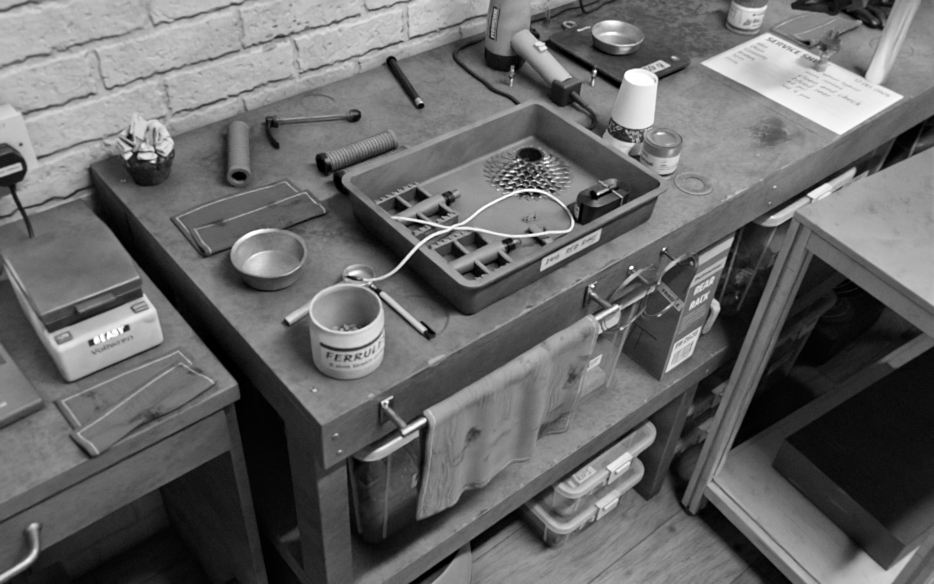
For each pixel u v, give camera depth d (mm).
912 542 1788
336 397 1045
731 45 1739
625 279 1303
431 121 1480
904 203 1518
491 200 1328
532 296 1189
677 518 2068
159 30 1297
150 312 1106
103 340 1084
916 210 1506
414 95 1513
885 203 1515
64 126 1287
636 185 1322
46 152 1292
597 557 1982
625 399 1661
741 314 1847
